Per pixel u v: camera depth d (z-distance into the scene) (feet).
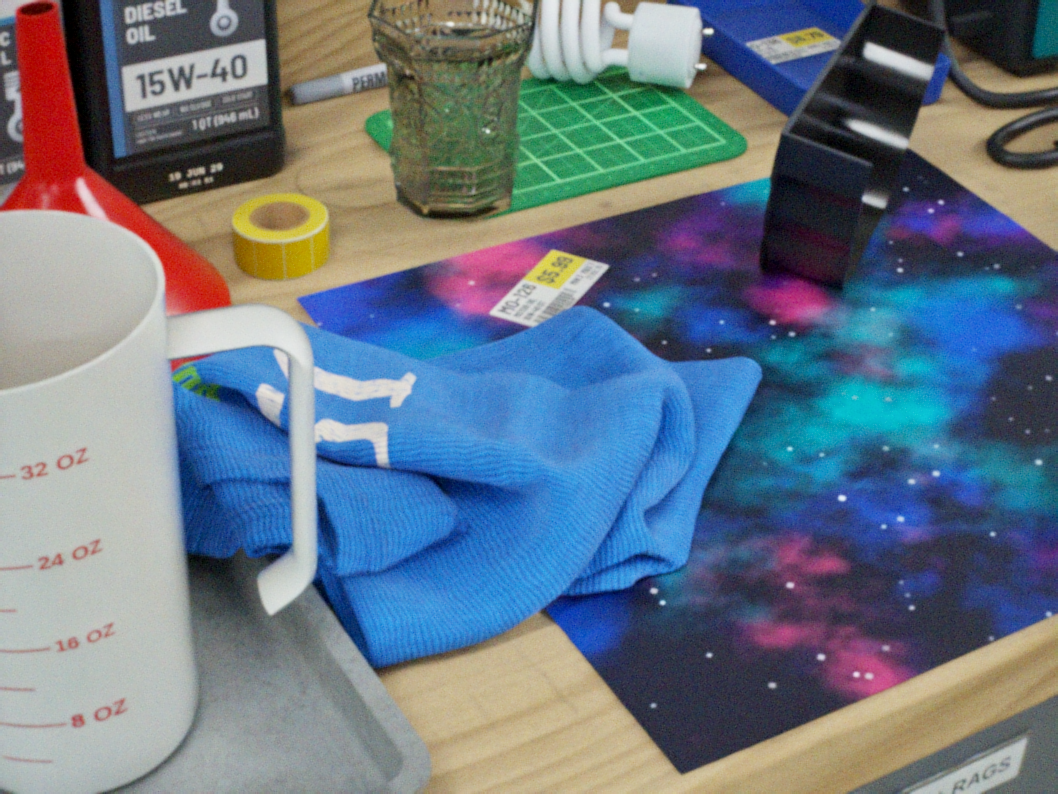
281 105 3.047
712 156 3.171
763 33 3.613
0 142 2.821
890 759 2.145
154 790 1.945
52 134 2.395
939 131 3.298
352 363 2.444
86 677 1.824
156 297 1.728
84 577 1.752
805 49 3.543
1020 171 3.179
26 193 2.442
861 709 2.081
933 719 2.145
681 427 2.369
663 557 2.245
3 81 2.769
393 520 2.188
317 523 2.159
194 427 2.259
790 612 2.212
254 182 3.089
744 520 2.357
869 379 2.625
